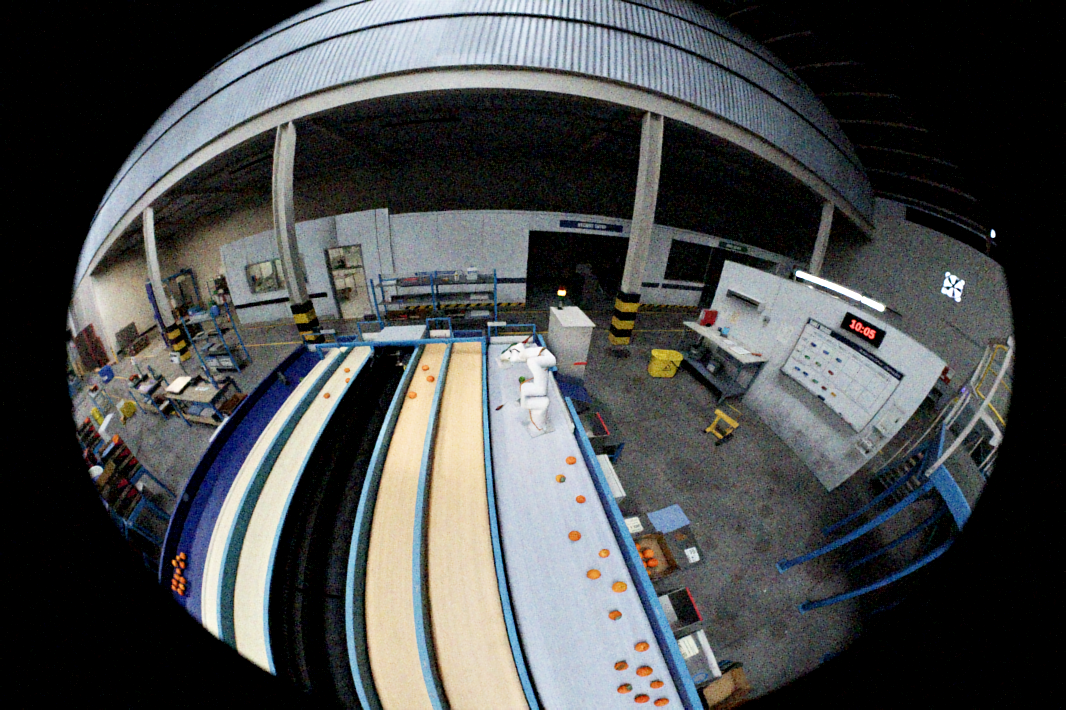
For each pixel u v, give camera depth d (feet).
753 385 10.691
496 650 1.336
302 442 4.139
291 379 6.564
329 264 16.271
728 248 20.707
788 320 8.614
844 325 5.897
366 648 0.887
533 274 32.388
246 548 1.577
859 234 16.134
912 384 3.169
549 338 9.247
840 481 5.229
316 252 15.229
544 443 5.431
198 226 15.921
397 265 17.562
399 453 4.407
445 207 26.486
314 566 1.927
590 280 21.003
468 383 6.670
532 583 2.640
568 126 14.517
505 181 25.794
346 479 4.339
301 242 14.405
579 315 8.230
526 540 3.369
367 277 17.416
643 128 9.298
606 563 2.962
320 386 5.780
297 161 13.491
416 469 4.129
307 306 11.828
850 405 5.622
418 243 16.942
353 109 8.005
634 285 14.727
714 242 20.209
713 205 30.220
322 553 2.622
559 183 26.798
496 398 6.751
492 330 16.555
